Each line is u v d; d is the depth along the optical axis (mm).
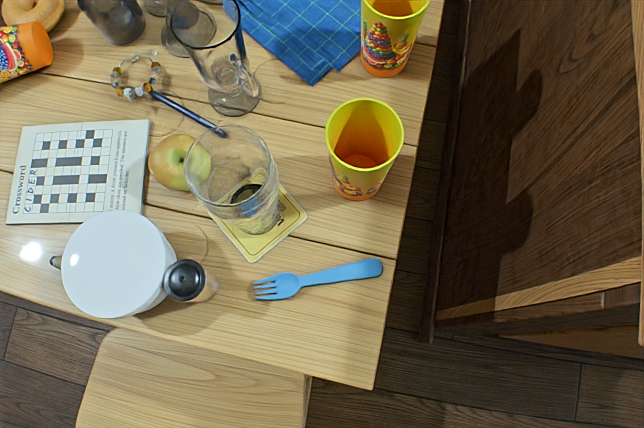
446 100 1415
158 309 527
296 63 607
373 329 516
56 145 578
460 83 1279
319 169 570
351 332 516
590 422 1152
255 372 776
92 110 598
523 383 1187
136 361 784
